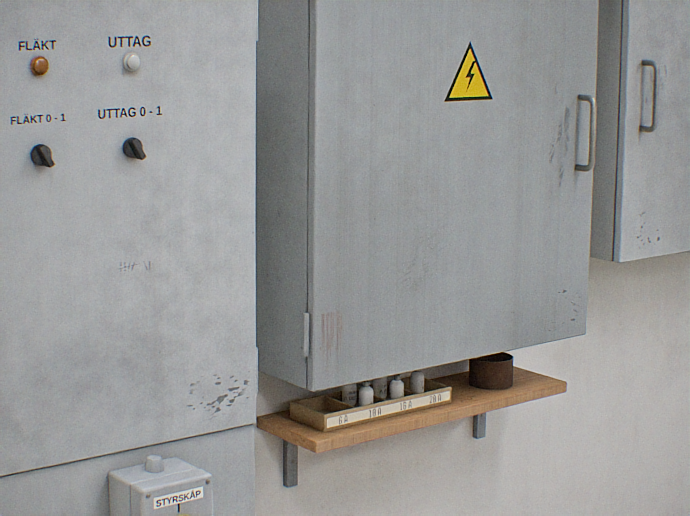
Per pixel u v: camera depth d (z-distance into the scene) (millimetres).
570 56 2162
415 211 2010
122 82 1625
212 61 1699
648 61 2305
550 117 2155
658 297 2664
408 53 1956
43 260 1597
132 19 1620
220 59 1705
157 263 1695
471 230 2086
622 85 2310
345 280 1949
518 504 2505
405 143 1978
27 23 1537
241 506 1841
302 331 1949
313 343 1932
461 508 2413
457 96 2026
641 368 2665
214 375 1774
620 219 2347
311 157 1889
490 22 2045
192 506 1686
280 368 2001
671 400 2743
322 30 1857
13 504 1626
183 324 1732
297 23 1881
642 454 2711
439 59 1994
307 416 2057
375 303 1990
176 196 1697
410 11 1947
